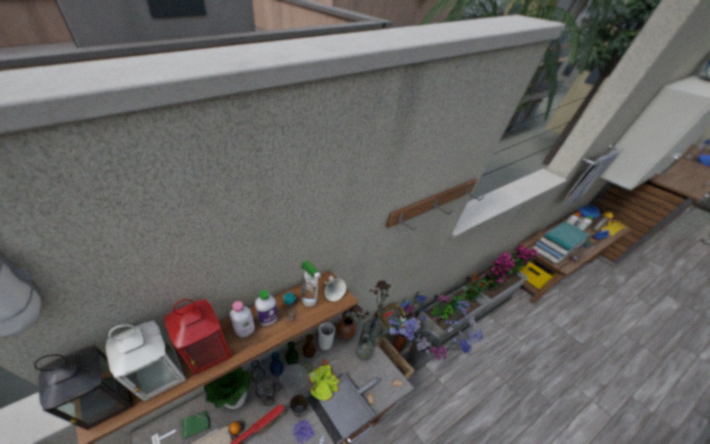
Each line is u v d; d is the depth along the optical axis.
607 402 2.200
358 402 1.358
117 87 0.486
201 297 0.947
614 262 3.104
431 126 0.985
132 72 0.535
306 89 0.674
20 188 0.520
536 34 0.930
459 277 2.373
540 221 2.548
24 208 0.542
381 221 1.211
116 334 0.815
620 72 1.699
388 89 0.794
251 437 1.256
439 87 0.887
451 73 0.875
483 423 2.084
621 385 2.288
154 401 0.880
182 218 0.725
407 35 0.796
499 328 2.601
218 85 0.559
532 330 2.596
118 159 0.570
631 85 1.683
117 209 0.630
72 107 0.472
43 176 0.526
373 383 1.361
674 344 2.536
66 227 0.601
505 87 1.056
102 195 0.597
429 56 0.770
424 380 2.278
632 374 2.349
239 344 1.009
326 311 1.106
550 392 2.240
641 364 2.407
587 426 2.087
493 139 1.247
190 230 0.760
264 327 1.055
